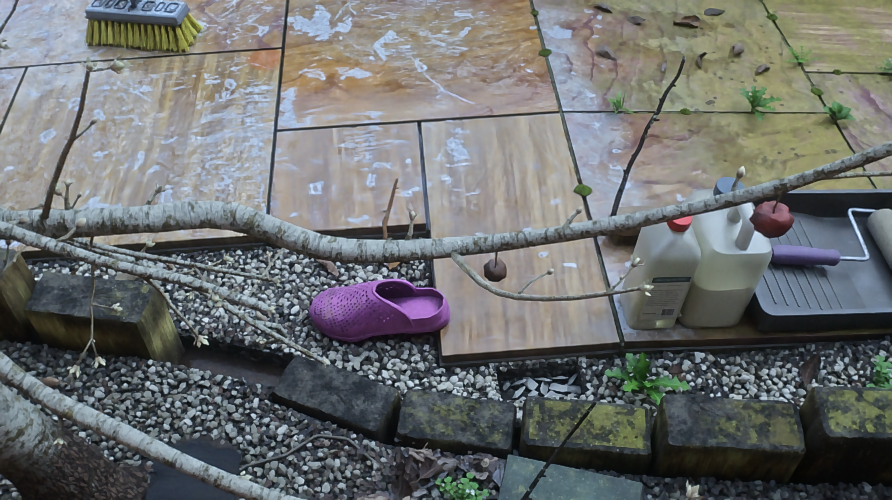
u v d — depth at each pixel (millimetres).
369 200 1630
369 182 1663
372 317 1390
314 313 1433
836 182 1688
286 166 1701
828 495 1174
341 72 1906
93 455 1128
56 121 1819
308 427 1262
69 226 880
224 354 1481
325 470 1218
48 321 1330
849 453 1134
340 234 1593
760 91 1819
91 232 887
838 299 1448
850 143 1775
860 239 1525
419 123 1794
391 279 1406
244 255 1577
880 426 1119
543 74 1882
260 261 1579
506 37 1981
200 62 1948
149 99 1861
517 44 1961
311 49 1970
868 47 2036
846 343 1426
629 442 1190
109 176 1696
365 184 1660
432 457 1191
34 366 1352
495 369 1396
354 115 1803
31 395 797
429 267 1560
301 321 1469
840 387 1163
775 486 1193
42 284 1355
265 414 1291
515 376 1422
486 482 1196
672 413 1182
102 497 1122
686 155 1718
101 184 1680
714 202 827
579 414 1224
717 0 2138
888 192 1581
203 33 2028
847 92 1903
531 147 1720
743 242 1281
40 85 1908
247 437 1256
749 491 1183
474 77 1881
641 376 1346
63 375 1340
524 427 1216
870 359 1409
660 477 1206
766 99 1815
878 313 1380
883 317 1403
